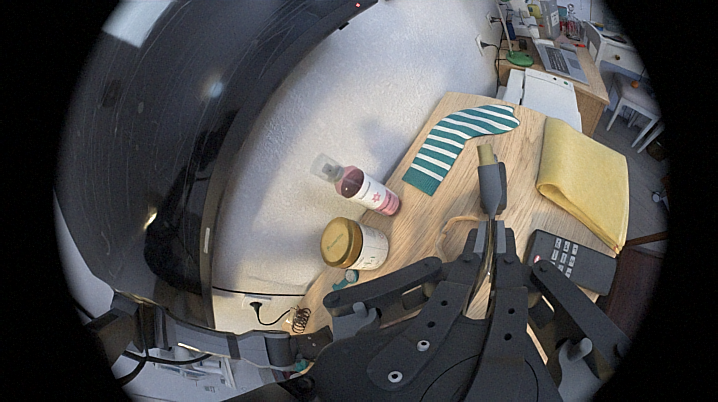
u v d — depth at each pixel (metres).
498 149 0.183
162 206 0.072
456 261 0.061
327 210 0.309
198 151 0.088
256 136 0.185
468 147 0.224
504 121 0.178
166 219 0.078
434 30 0.214
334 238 0.231
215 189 0.113
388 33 0.189
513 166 0.159
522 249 0.120
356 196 0.211
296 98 0.190
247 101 0.099
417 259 0.222
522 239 0.124
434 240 0.216
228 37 0.051
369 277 0.265
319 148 0.246
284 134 0.207
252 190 0.215
